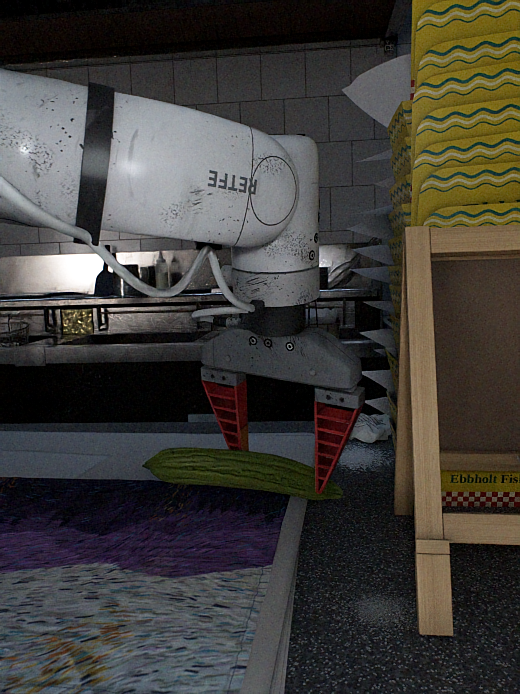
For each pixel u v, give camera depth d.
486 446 0.588
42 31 2.620
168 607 0.460
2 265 2.869
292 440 0.904
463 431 0.584
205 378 0.560
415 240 0.480
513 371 0.547
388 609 0.460
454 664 0.394
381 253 0.751
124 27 2.594
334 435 0.527
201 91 2.689
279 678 0.380
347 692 0.372
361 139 2.646
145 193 0.316
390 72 0.736
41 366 2.141
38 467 0.815
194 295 2.793
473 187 0.573
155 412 2.120
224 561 0.529
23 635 0.430
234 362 0.528
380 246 0.764
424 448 0.451
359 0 2.451
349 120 2.641
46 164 0.306
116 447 0.899
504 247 0.469
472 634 0.426
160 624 0.438
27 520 0.635
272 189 0.363
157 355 2.080
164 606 0.461
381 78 0.736
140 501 0.678
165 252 2.781
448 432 0.586
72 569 0.524
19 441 0.951
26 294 2.621
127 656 0.402
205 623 0.437
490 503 0.648
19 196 0.242
